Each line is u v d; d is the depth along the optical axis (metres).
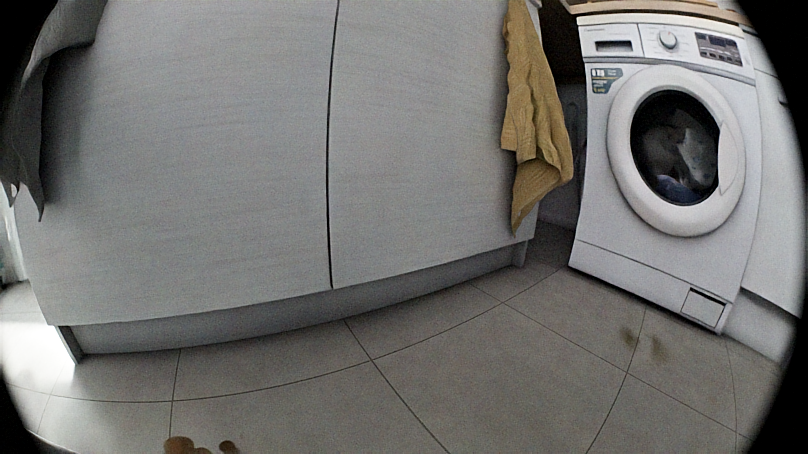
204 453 0.152
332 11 0.254
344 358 0.366
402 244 0.430
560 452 0.176
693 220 0.285
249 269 0.307
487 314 0.490
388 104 0.346
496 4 0.387
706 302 0.258
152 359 0.254
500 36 0.418
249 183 0.280
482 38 0.396
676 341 0.276
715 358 0.162
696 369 0.178
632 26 0.287
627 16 0.282
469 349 0.391
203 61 0.195
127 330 0.239
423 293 0.565
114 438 0.090
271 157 0.286
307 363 0.345
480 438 0.224
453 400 0.289
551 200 1.281
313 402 0.275
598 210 0.572
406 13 0.307
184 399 0.214
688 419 0.106
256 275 0.314
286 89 0.267
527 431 0.221
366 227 0.386
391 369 0.349
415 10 0.312
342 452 0.207
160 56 0.157
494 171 0.506
